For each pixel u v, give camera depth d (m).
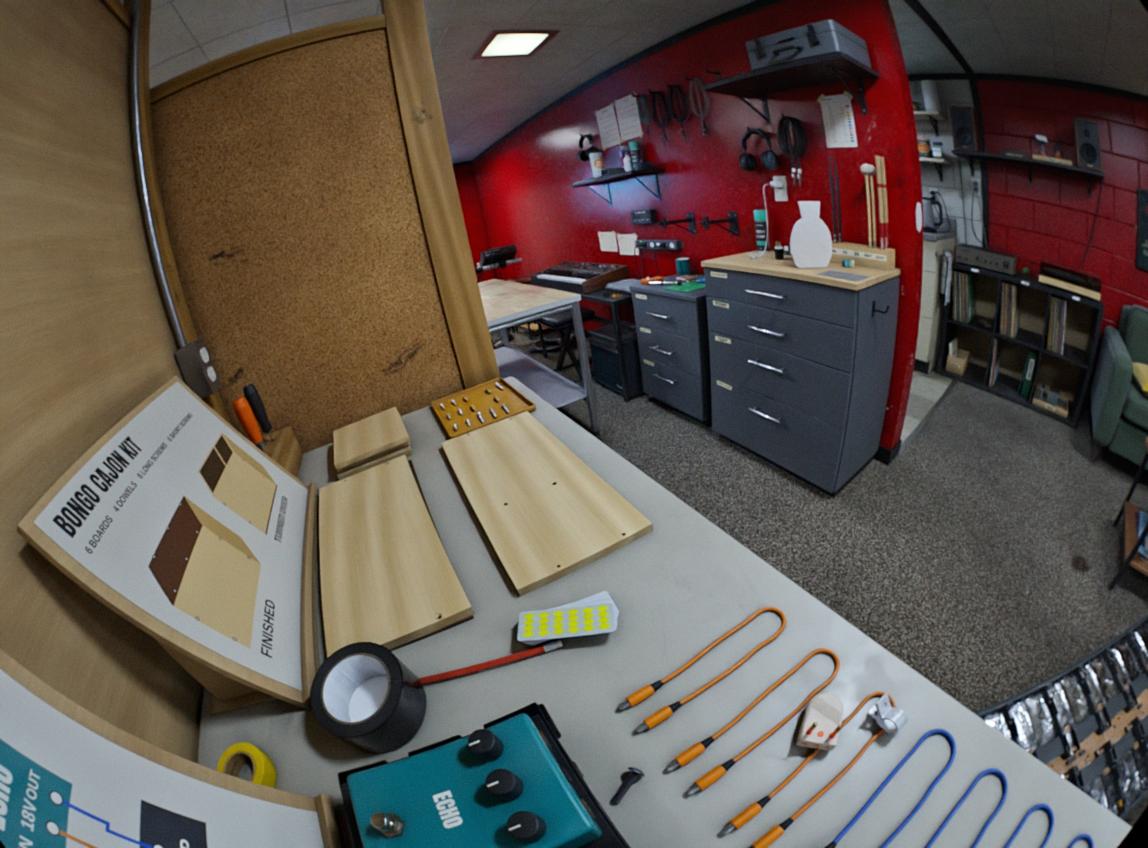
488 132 3.392
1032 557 0.798
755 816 0.176
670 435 2.100
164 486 0.336
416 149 0.748
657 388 2.318
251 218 0.645
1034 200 1.210
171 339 0.545
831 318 1.178
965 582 0.882
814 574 1.160
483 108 2.560
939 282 1.830
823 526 1.329
